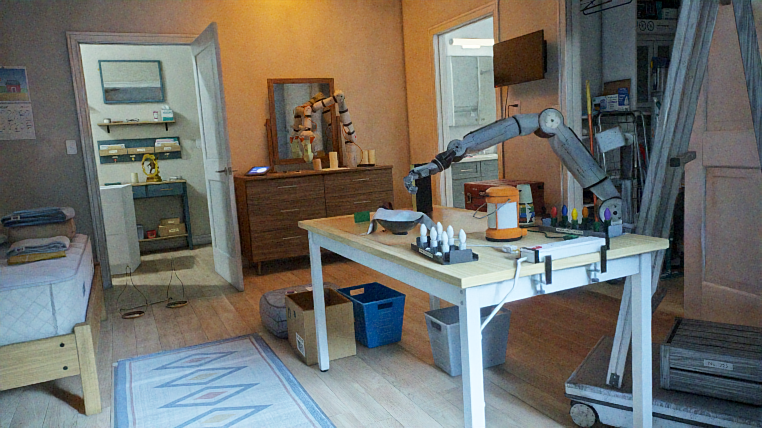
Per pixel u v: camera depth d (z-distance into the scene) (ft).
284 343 10.285
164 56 20.818
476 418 4.899
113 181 20.478
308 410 7.598
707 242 9.558
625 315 6.328
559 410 7.197
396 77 18.742
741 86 8.649
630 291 6.259
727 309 9.275
